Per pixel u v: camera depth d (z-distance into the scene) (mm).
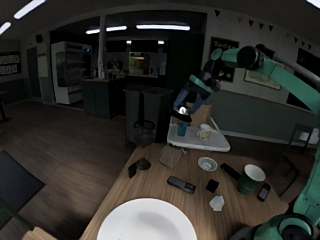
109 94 2427
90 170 1313
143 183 444
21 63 2963
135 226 282
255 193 391
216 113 2368
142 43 4365
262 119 2179
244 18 1550
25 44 2627
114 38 4453
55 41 2753
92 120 2563
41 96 3265
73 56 3538
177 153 638
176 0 1619
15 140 1450
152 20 2675
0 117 2051
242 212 323
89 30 3319
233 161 591
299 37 1343
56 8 1516
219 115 2369
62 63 3178
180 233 270
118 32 3820
